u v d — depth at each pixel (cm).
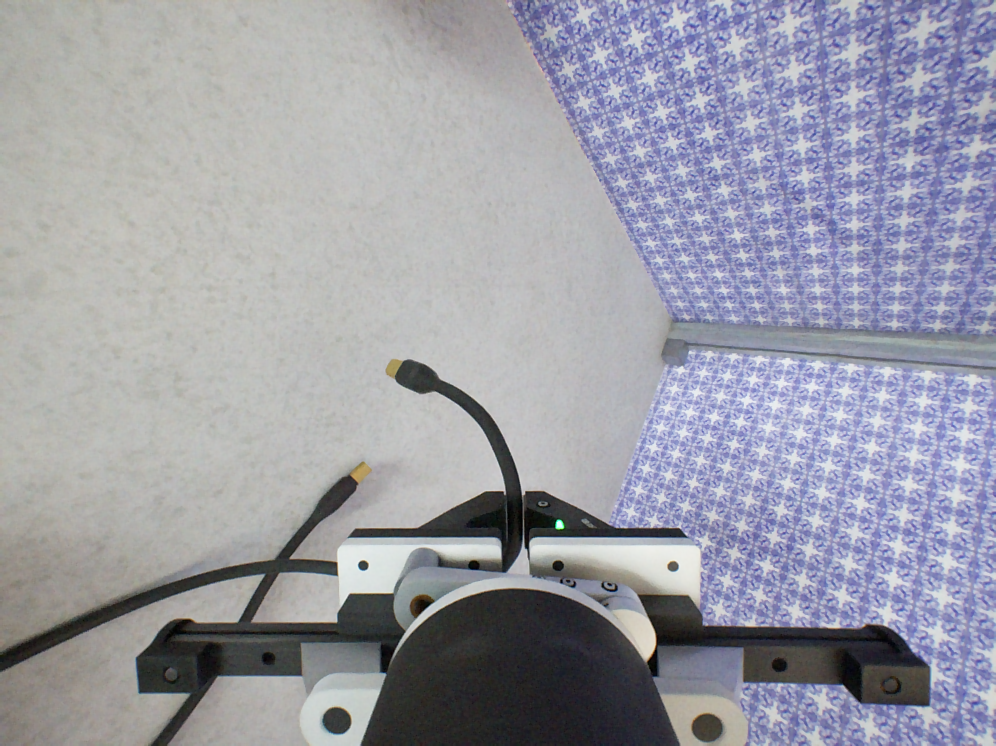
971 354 42.0
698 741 8.3
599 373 50.8
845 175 34.3
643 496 56.3
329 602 29.5
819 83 29.7
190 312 21.9
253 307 23.8
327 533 28.7
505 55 34.4
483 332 36.5
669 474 55.7
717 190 40.5
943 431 42.6
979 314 40.4
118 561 21.1
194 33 20.7
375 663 9.5
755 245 44.4
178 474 22.4
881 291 42.8
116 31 18.8
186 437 22.4
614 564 10.8
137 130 19.7
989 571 36.7
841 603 40.8
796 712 39.0
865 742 36.0
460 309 34.4
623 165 42.6
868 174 33.5
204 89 21.2
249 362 24.0
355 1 25.7
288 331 25.3
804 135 33.0
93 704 21.2
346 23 25.5
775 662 10.1
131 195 19.8
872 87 28.6
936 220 34.5
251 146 22.8
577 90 37.7
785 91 30.9
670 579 10.8
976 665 34.8
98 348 19.6
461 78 31.7
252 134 22.8
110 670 21.5
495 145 34.8
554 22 33.6
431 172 30.9
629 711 6.1
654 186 43.2
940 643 36.3
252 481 25.0
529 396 42.0
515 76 35.4
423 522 34.5
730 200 40.9
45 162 17.8
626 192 45.5
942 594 37.5
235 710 26.0
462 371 35.4
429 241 31.5
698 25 29.7
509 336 38.9
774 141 34.3
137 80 19.5
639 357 57.5
